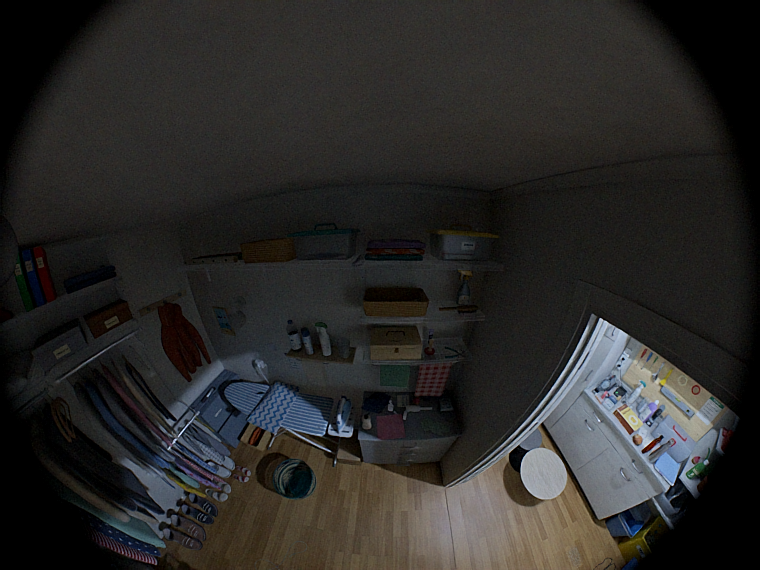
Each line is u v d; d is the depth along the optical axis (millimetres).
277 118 220
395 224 931
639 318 127
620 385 563
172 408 721
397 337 975
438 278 1009
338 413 1005
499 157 364
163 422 400
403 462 1122
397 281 1030
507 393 617
